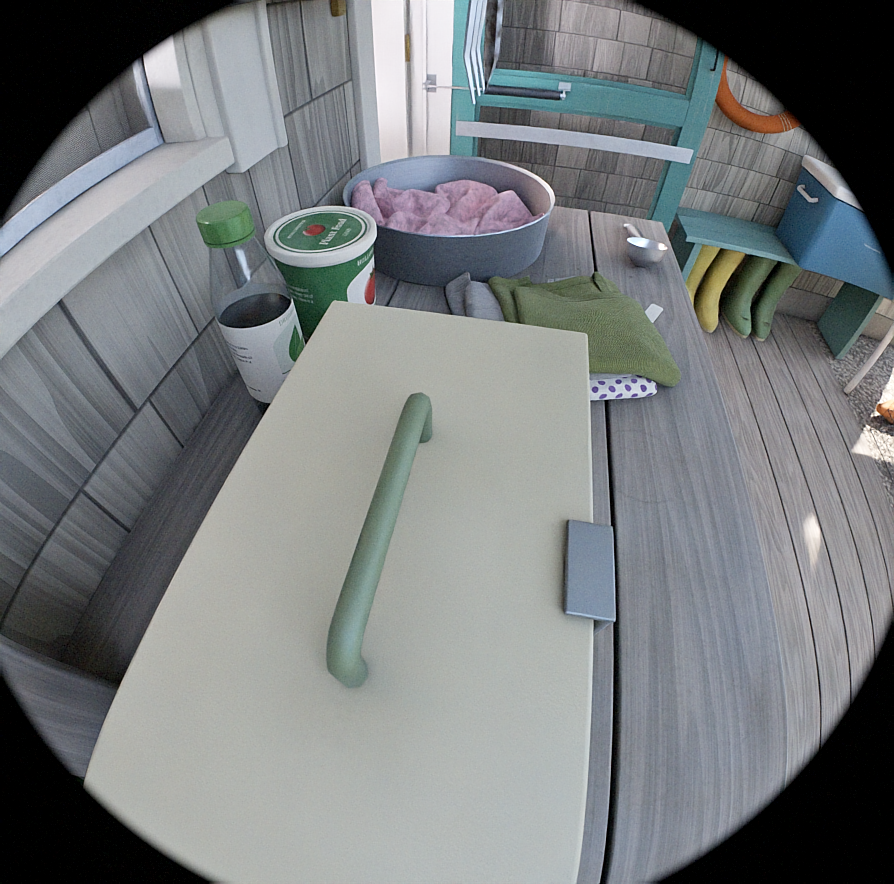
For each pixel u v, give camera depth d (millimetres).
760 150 1547
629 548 355
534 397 247
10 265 223
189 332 411
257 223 486
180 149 335
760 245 1628
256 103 396
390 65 1306
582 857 226
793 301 2026
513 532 194
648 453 417
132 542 354
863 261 1403
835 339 1892
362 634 137
